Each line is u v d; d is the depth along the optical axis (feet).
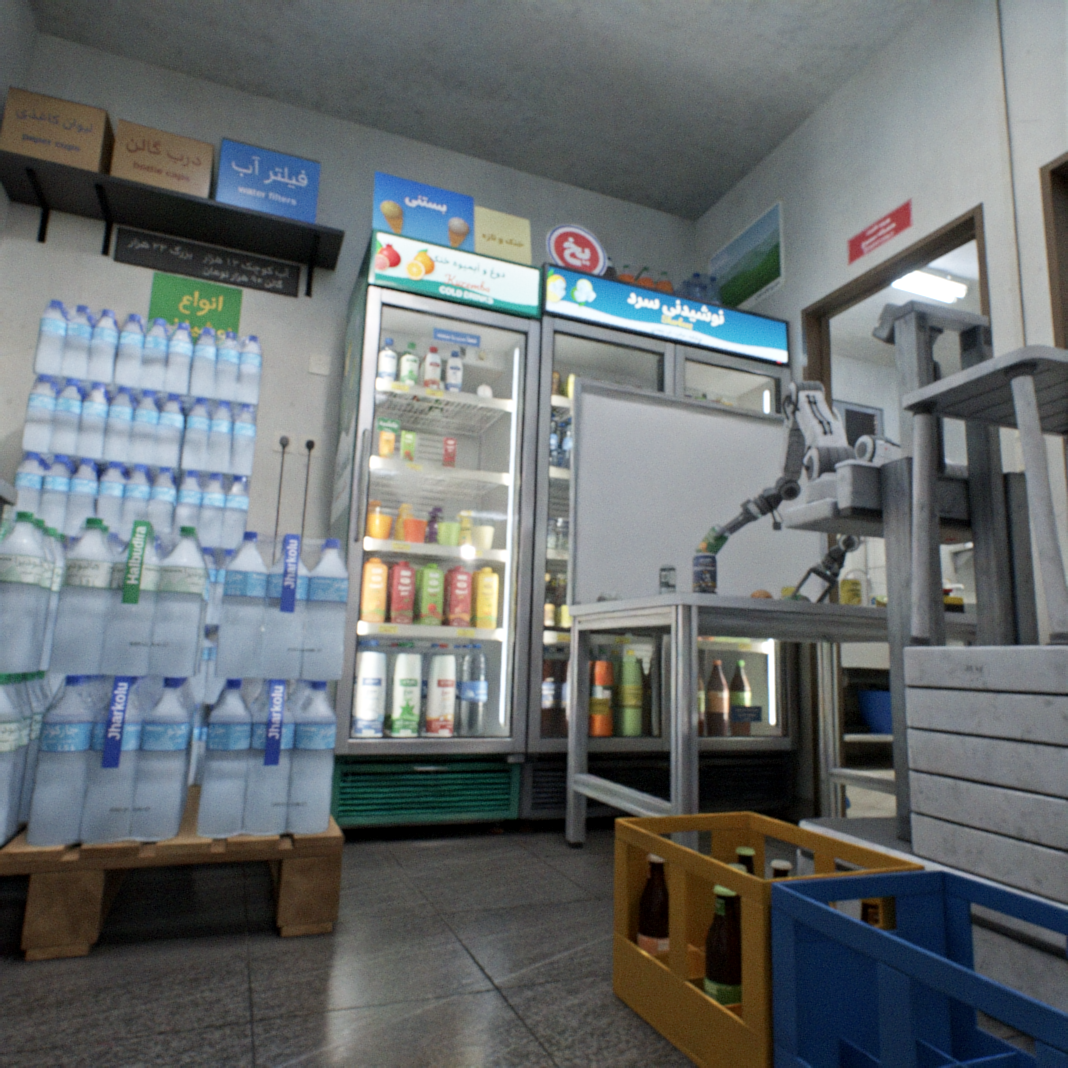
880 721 15.051
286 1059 3.451
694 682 6.001
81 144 8.617
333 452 10.098
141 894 5.683
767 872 6.927
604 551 8.341
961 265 14.101
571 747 7.768
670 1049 3.664
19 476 6.644
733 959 3.590
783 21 8.936
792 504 9.419
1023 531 5.651
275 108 10.484
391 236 8.333
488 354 9.421
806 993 3.179
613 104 10.358
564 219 12.006
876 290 9.429
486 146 11.298
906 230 8.659
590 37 9.263
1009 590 5.575
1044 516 4.180
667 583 7.706
